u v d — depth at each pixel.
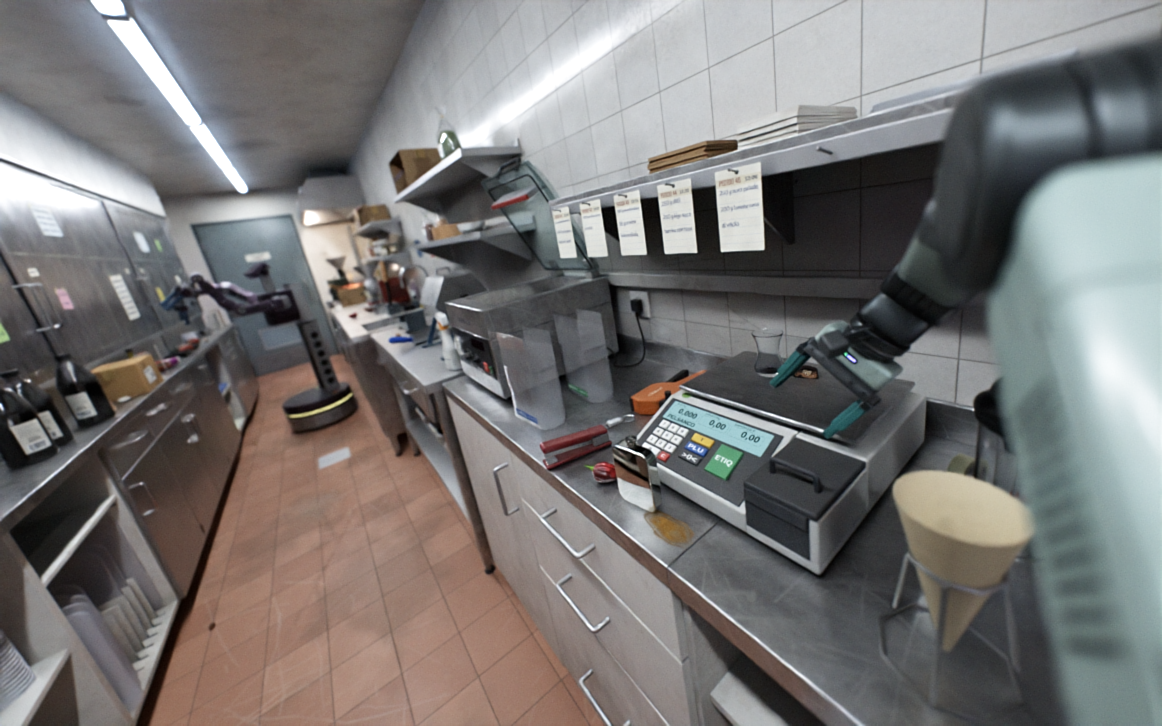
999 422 0.445
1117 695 0.097
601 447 0.855
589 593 0.835
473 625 1.488
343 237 6.078
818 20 0.693
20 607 1.067
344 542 2.043
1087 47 0.485
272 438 3.479
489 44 1.561
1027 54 0.523
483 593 1.615
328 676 1.393
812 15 0.698
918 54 0.605
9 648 1.012
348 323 3.143
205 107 2.656
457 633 1.468
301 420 3.424
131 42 1.757
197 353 2.942
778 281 0.865
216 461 2.601
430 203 2.545
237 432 3.271
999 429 0.448
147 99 2.413
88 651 1.286
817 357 0.536
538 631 1.425
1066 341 0.122
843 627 0.441
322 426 3.554
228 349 3.944
